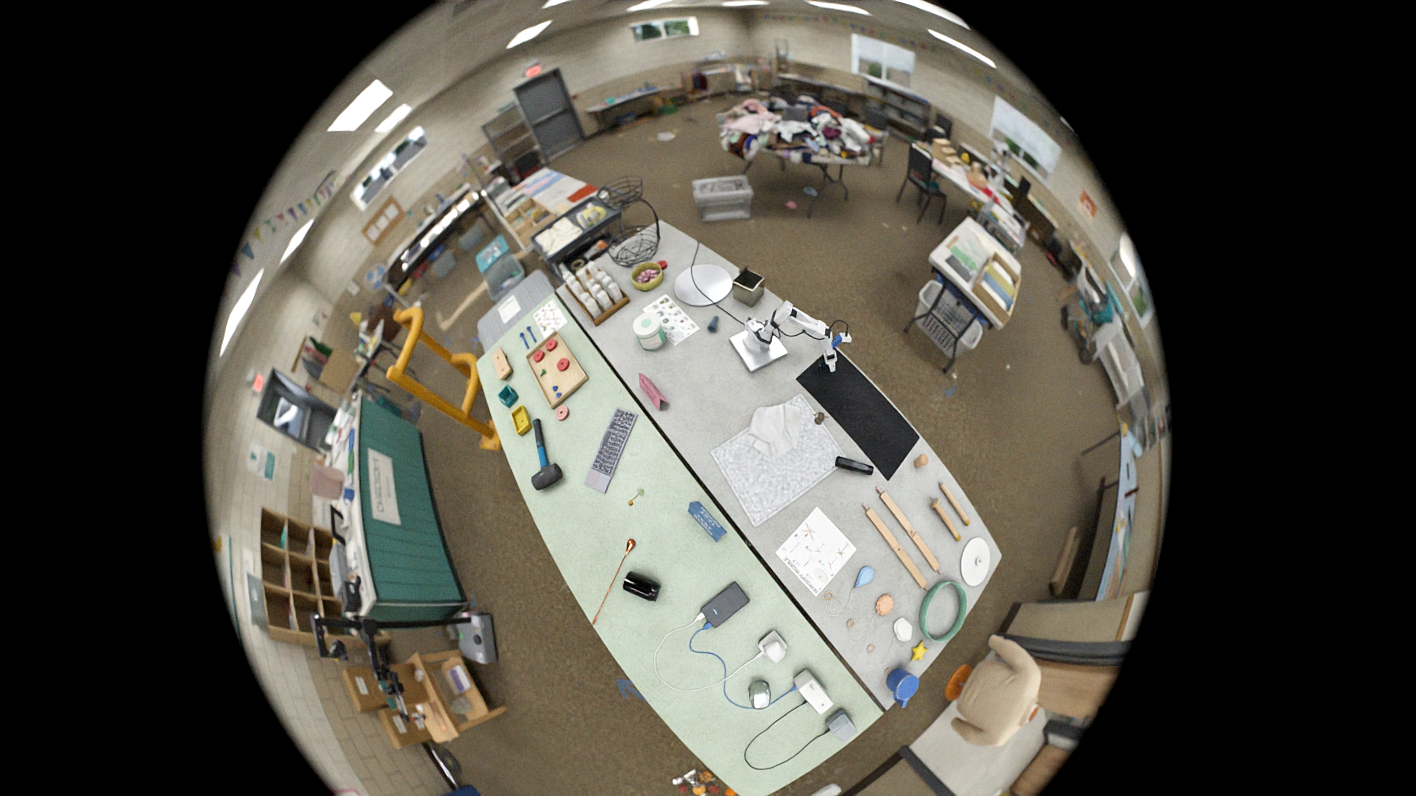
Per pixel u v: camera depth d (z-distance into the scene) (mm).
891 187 2539
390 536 1349
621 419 1152
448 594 1588
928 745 901
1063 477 1175
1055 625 536
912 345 1829
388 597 1058
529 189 2233
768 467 1007
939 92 1554
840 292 2065
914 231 2220
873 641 759
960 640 1144
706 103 4533
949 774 676
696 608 904
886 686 686
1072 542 956
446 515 2024
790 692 757
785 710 736
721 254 2370
